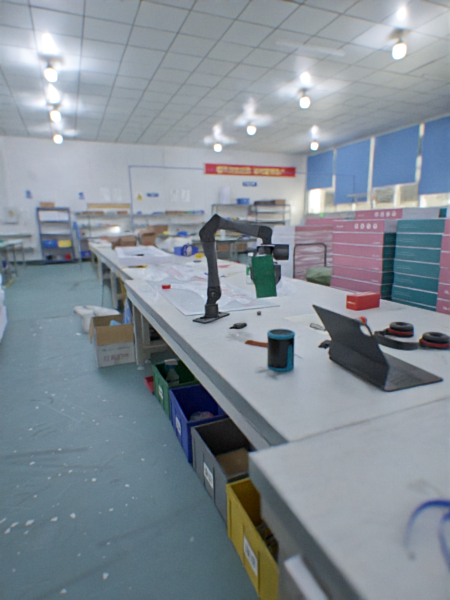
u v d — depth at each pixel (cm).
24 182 1112.1
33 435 208.0
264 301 199.9
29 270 992.6
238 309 182.7
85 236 1204.5
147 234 632.6
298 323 157.6
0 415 230.8
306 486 60.5
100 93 738.3
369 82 703.0
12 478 172.7
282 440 75.6
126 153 1205.6
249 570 121.8
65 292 654.3
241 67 625.5
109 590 118.8
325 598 50.1
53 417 227.2
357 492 58.9
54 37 516.5
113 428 213.6
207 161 1312.3
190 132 1064.5
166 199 1279.9
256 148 1310.3
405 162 1030.5
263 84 704.7
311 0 439.5
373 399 89.4
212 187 1336.8
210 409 223.0
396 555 47.6
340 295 215.5
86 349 350.9
